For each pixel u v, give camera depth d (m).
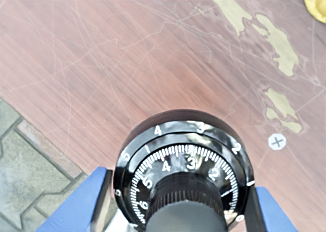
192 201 0.143
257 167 0.230
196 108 0.224
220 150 0.168
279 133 0.225
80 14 0.216
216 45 0.217
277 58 0.217
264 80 0.220
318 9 0.205
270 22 0.214
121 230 0.961
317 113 0.222
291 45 0.216
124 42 0.218
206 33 0.216
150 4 0.214
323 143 0.226
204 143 0.167
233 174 0.168
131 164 0.171
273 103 0.222
